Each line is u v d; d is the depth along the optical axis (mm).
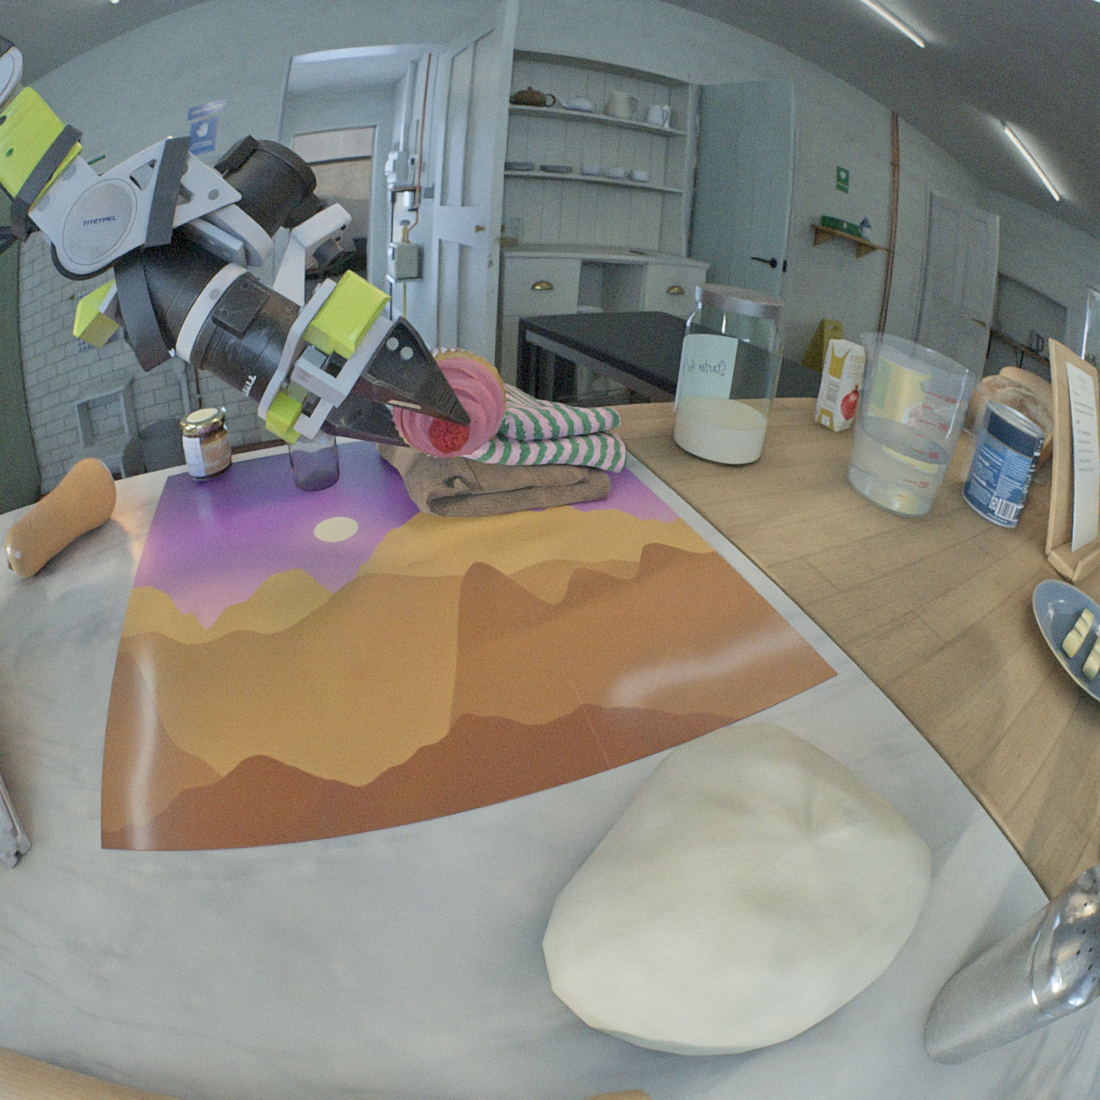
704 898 134
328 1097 94
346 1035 124
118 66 1074
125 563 337
